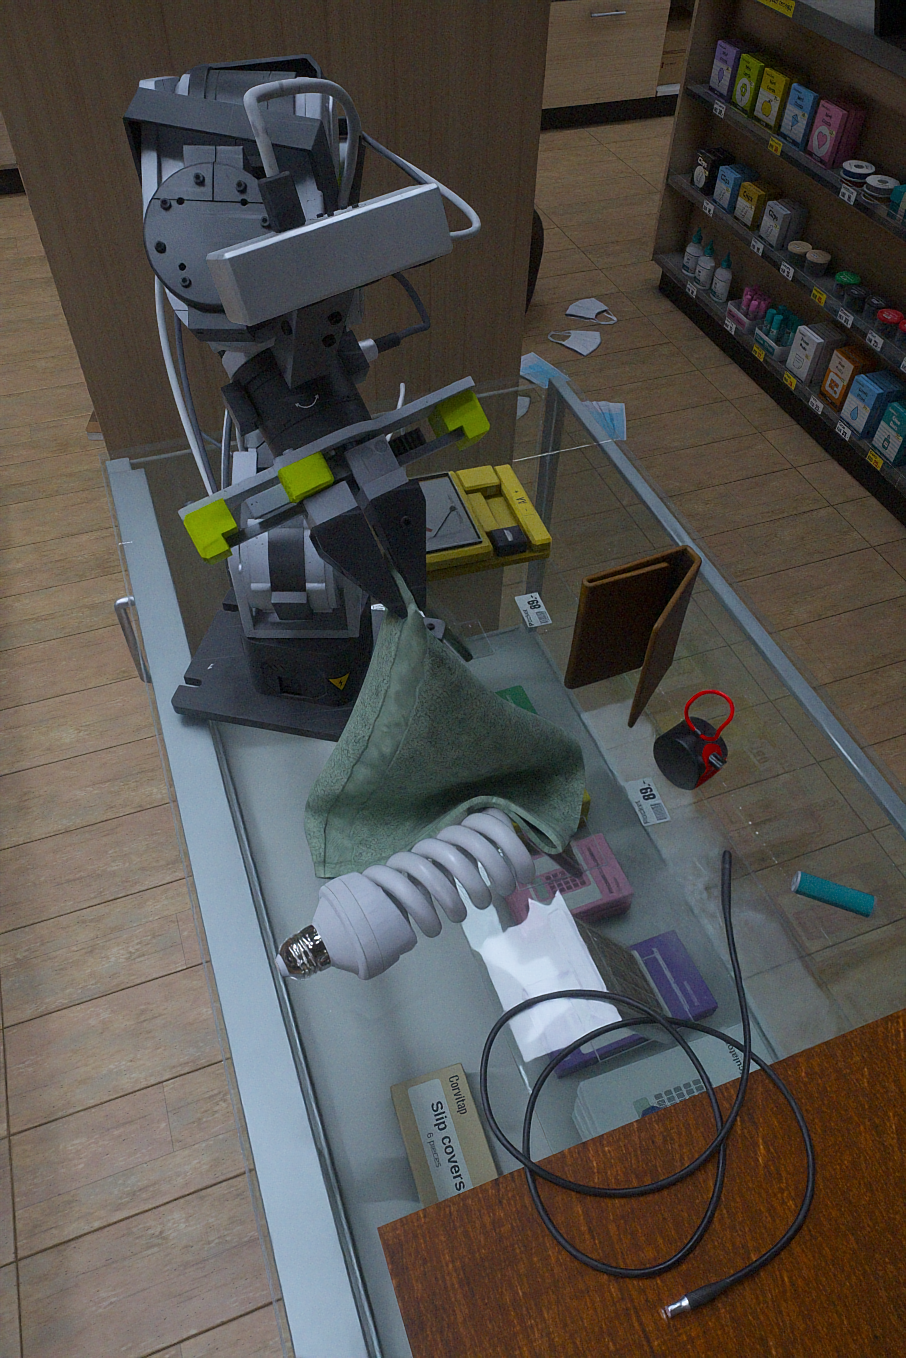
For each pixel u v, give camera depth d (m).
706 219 2.864
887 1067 0.526
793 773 1.822
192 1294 1.242
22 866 1.648
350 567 0.458
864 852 1.709
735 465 2.470
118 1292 1.241
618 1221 0.473
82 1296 1.237
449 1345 0.438
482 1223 0.471
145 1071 1.426
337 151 0.467
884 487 2.351
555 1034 0.898
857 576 2.198
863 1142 0.500
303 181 0.417
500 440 1.170
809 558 2.235
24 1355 1.195
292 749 1.140
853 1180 0.488
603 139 3.942
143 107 0.399
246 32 0.762
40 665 1.955
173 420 0.990
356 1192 0.827
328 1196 0.485
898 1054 0.531
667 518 0.863
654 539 2.267
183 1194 1.319
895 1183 0.487
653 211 3.488
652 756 1.840
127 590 2.106
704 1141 0.498
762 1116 0.507
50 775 1.775
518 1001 0.943
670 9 4.112
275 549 0.566
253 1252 1.275
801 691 0.719
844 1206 0.480
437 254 0.361
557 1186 0.483
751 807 1.768
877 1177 0.489
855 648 2.045
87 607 2.068
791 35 2.349
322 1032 0.918
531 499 2.355
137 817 1.720
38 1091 1.404
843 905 0.582
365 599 0.667
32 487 2.337
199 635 1.228
